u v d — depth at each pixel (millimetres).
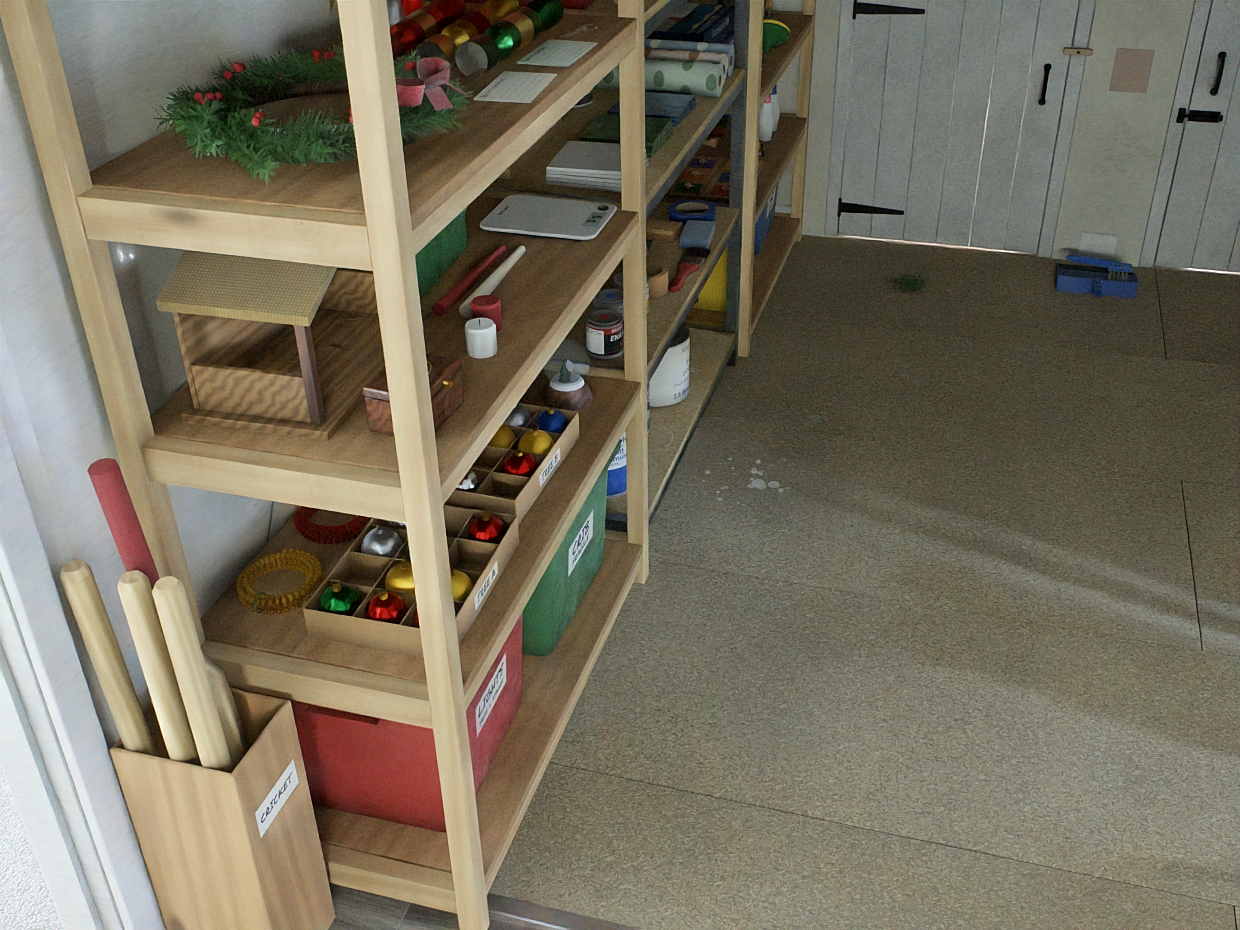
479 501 1972
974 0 3622
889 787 2141
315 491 1520
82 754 1599
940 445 3042
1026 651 2421
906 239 4043
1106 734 2235
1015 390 3257
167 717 1576
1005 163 3833
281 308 1492
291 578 1878
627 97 2084
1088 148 3741
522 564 1897
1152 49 3556
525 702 2183
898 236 4045
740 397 3250
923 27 3698
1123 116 3668
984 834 2053
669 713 2297
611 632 2487
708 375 3142
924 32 3705
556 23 1960
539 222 2101
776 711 2297
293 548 1940
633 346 2326
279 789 1708
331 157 1408
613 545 2558
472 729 1918
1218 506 2811
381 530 1859
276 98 1601
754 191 3188
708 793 2136
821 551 2696
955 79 3750
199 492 1792
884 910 1934
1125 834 2049
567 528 2041
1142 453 2998
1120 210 3807
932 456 3001
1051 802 2107
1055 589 2577
